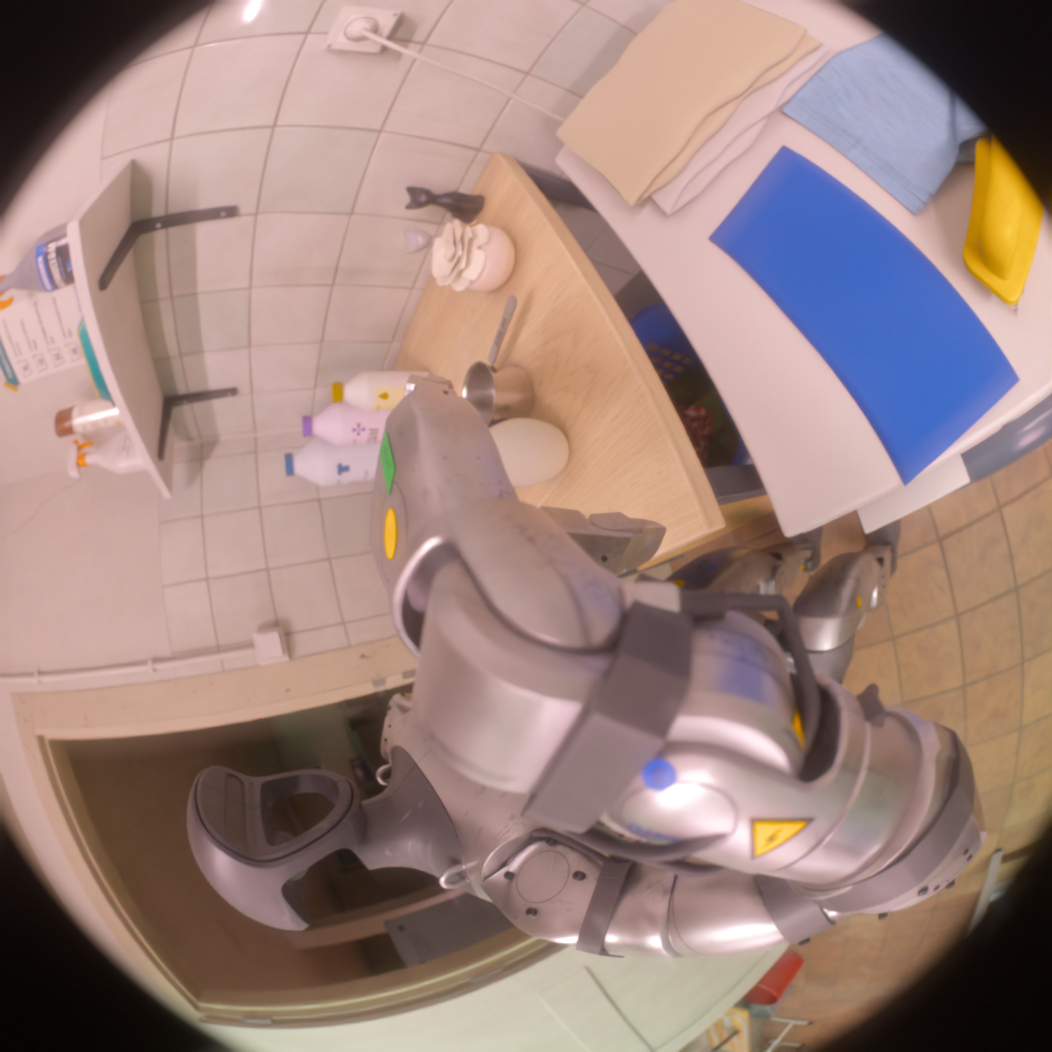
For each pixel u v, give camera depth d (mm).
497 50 270
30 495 481
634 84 229
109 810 648
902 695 724
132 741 1136
